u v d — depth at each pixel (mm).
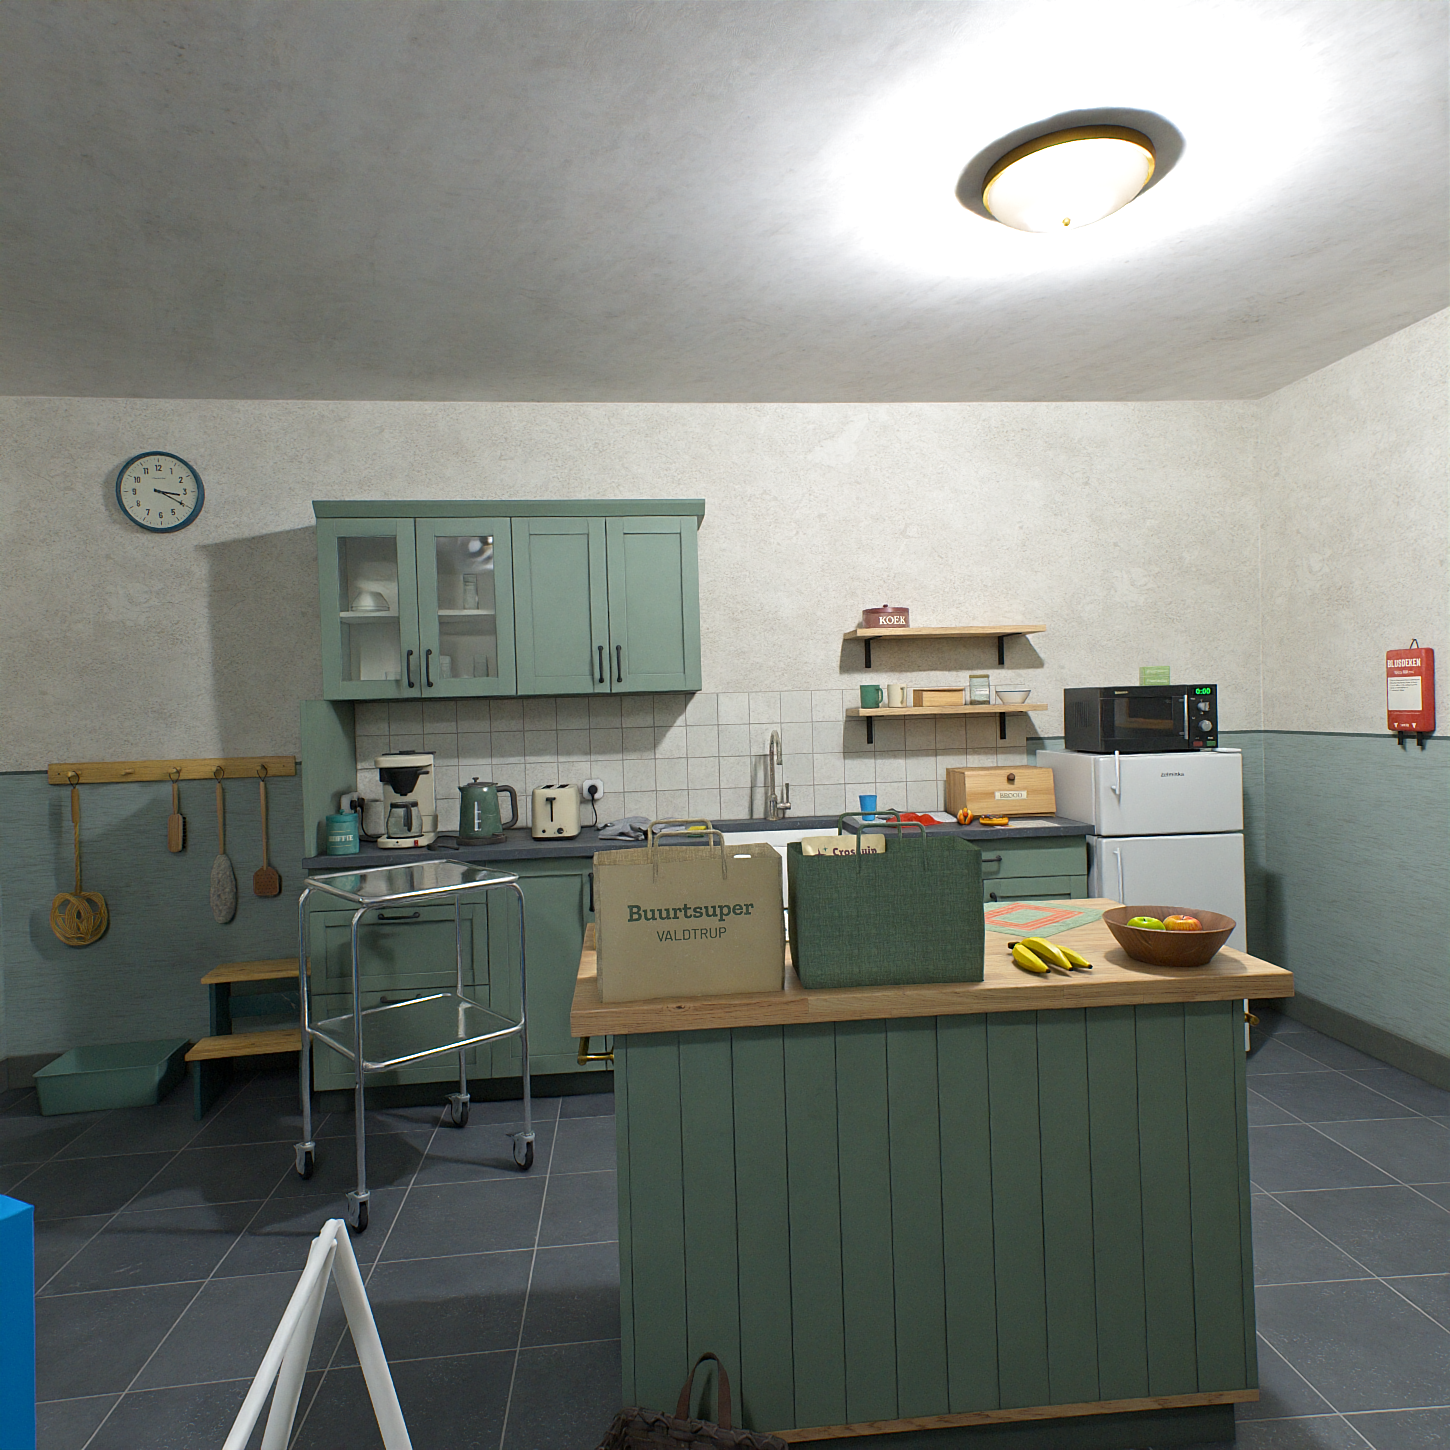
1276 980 1822
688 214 2560
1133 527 4330
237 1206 2892
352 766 3964
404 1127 3385
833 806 4210
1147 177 2399
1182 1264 1854
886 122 2188
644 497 4121
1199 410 4351
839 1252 1791
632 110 2117
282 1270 2553
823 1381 1792
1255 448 4378
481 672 4055
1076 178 2291
